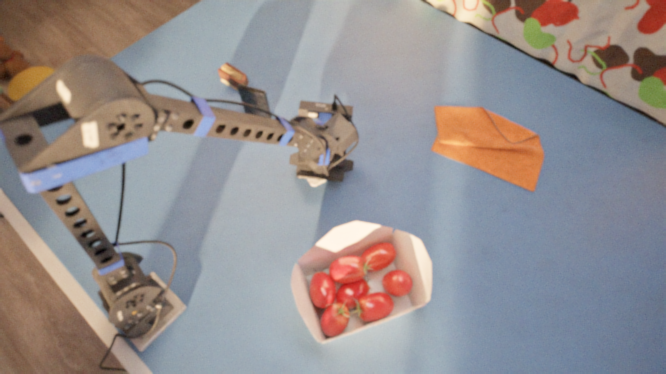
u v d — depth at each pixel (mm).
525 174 963
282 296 822
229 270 849
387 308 748
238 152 999
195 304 814
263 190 945
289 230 894
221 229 895
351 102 1079
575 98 1086
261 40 1200
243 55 1168
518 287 830
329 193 941
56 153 364
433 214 913
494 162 980
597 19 982
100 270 574
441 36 1208
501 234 889
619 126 1038
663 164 980
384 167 976
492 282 835
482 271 847
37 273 1625
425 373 750
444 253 867
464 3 1193
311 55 1168
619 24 959
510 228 896
